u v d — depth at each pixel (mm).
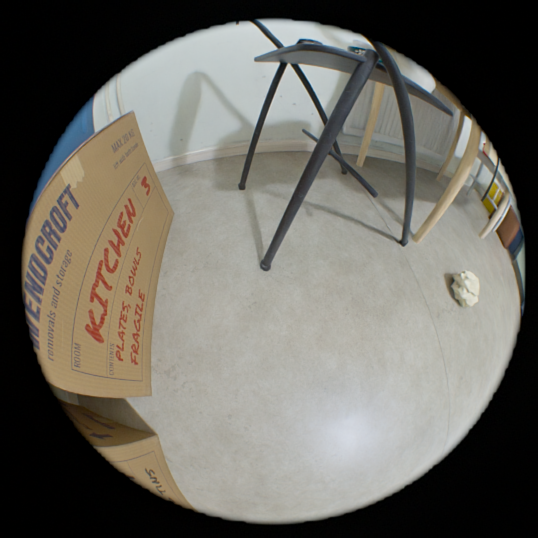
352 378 328
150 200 407
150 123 528
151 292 396
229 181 659
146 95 394
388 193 658
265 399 310
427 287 435
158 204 453
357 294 427
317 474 214
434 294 423
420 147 701
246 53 352
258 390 320
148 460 158
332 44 293
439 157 733
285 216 328
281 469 226
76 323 153
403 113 155
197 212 569
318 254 485
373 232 534
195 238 511
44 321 84
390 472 177
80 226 175
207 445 249
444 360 321
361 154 707
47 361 64
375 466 203
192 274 450
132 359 271
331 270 460
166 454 218
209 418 283
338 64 172
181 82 409
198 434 261
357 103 540
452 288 431
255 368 343
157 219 449
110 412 242
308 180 265
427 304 408
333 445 253
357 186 664
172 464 205
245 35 250
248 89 516
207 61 351
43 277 94
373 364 340
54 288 116
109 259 253
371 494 135
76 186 148
